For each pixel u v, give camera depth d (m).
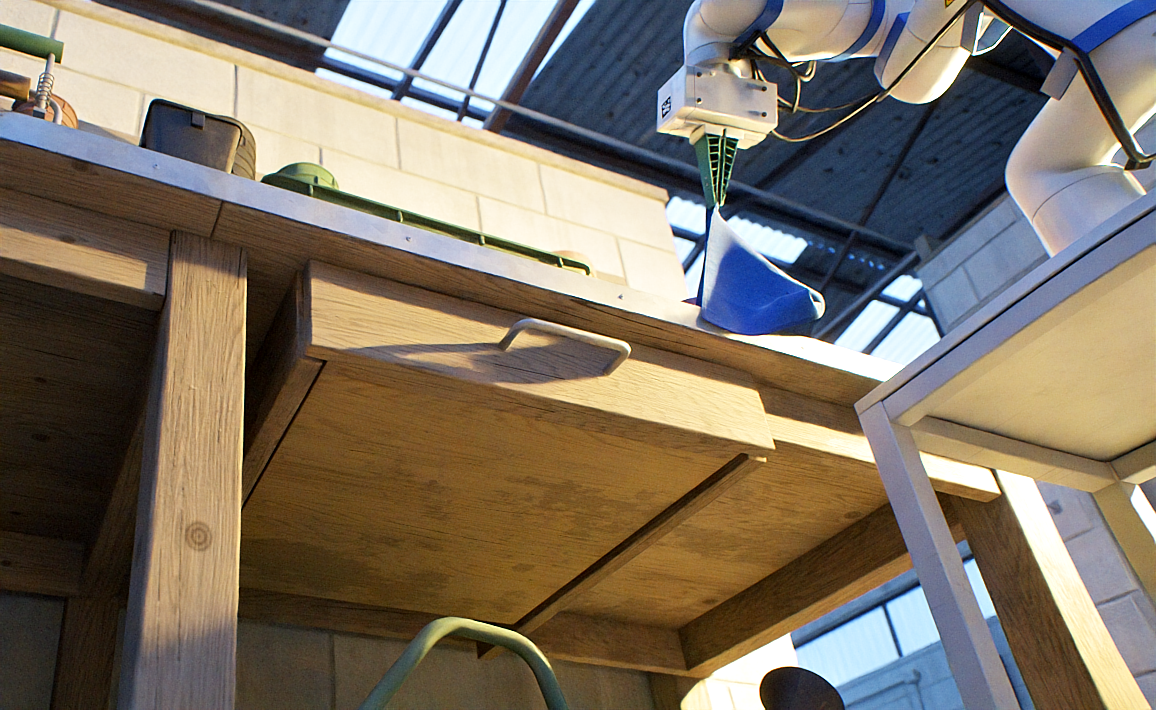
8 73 0.954
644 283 2.365
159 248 0.840
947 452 1.011
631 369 0.979
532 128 4.499
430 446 0.984
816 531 1.386
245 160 1.652
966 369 0.889
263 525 1.116
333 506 1.083
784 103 1.189
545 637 1.562
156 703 0.630
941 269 3.175
